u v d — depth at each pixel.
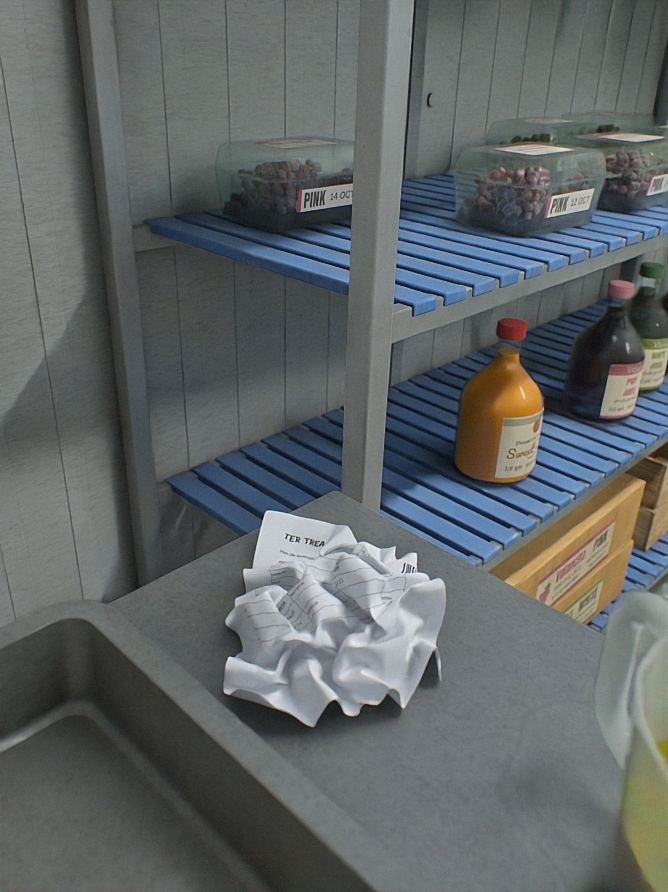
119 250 0.947
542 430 1.340
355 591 0.461
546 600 1.294
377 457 0.752
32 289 0.927
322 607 0.451
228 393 1.213
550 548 1.266
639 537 1.713
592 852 0.367
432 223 1.016
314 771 0.402
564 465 1.233
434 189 1.234
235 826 0.350
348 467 0.757
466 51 1.328
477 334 1.671
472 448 1.153
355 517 0.613
